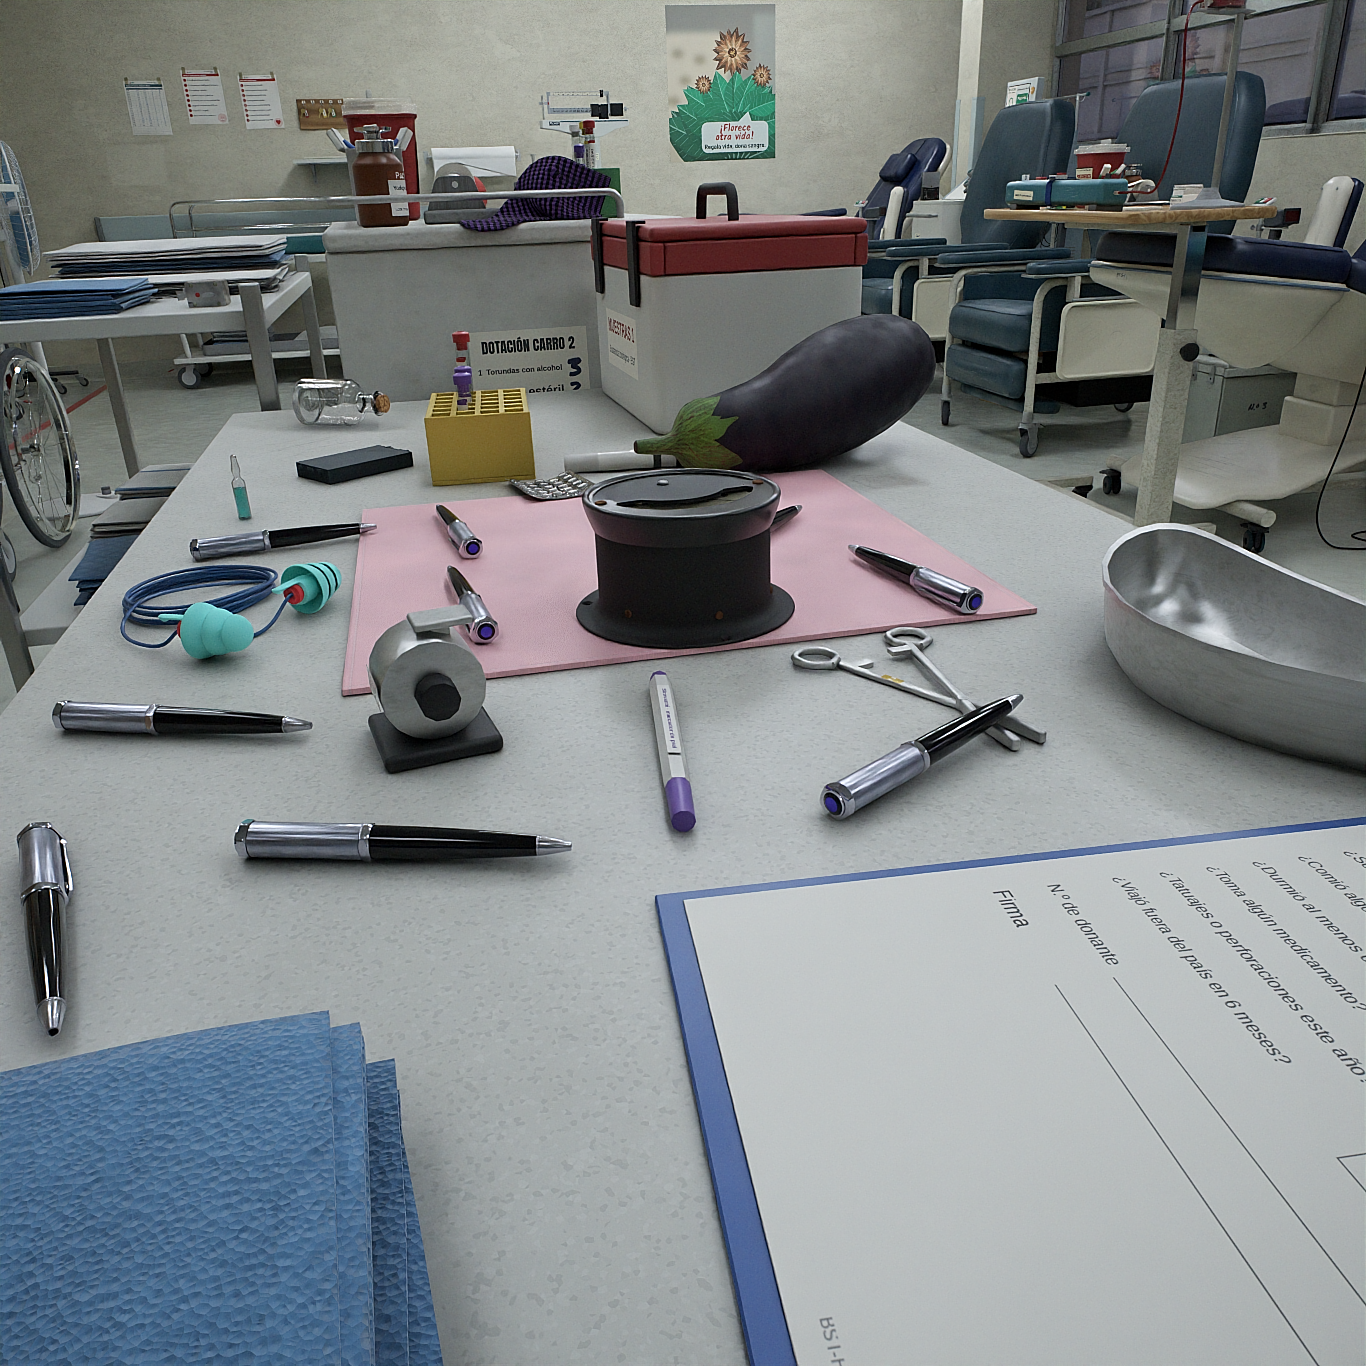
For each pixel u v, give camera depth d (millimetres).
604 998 343
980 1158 277
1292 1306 238
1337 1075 299
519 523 827
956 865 398
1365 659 512
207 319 1334
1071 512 820
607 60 6940
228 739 517
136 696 566
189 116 6554
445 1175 283
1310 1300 240
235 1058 265
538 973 355
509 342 1411
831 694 541
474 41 6737
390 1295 228
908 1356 231
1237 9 2525
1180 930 358
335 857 414
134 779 484
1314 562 3025
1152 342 4109
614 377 1280
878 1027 321
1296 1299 240
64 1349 198
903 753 451
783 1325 239
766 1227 261
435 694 470
